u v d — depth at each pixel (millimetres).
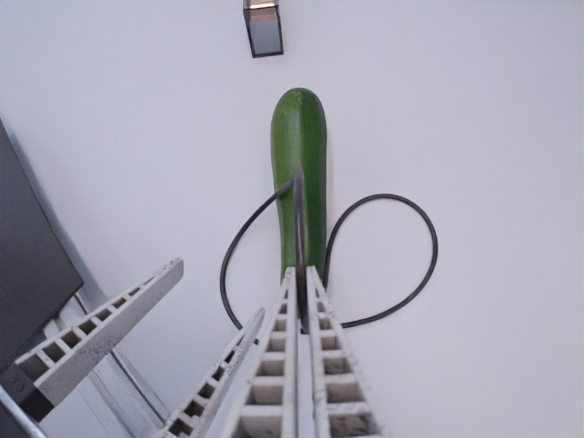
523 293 277
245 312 291
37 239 275
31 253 271
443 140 330
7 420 111
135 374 269
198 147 345
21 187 295
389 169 324
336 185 322
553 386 247
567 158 316
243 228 304
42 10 468
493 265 287
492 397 251
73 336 158
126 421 234
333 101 352
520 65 359
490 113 338
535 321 268
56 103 387
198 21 410
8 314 254
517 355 260
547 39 372
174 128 356
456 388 257
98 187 340
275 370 102
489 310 275
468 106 342
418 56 368
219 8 416
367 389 85
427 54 368
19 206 288
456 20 386
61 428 262
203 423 138
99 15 440
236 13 409
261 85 365
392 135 335
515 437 237
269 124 348
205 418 140
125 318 178
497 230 297
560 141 323
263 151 338
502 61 361
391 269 294
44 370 149
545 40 372
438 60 365
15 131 380
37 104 391
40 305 255
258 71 372
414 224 305
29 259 270
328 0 407
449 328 274
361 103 350
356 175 324
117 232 322
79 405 269
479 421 246
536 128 329
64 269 264
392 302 285
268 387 90
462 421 247
